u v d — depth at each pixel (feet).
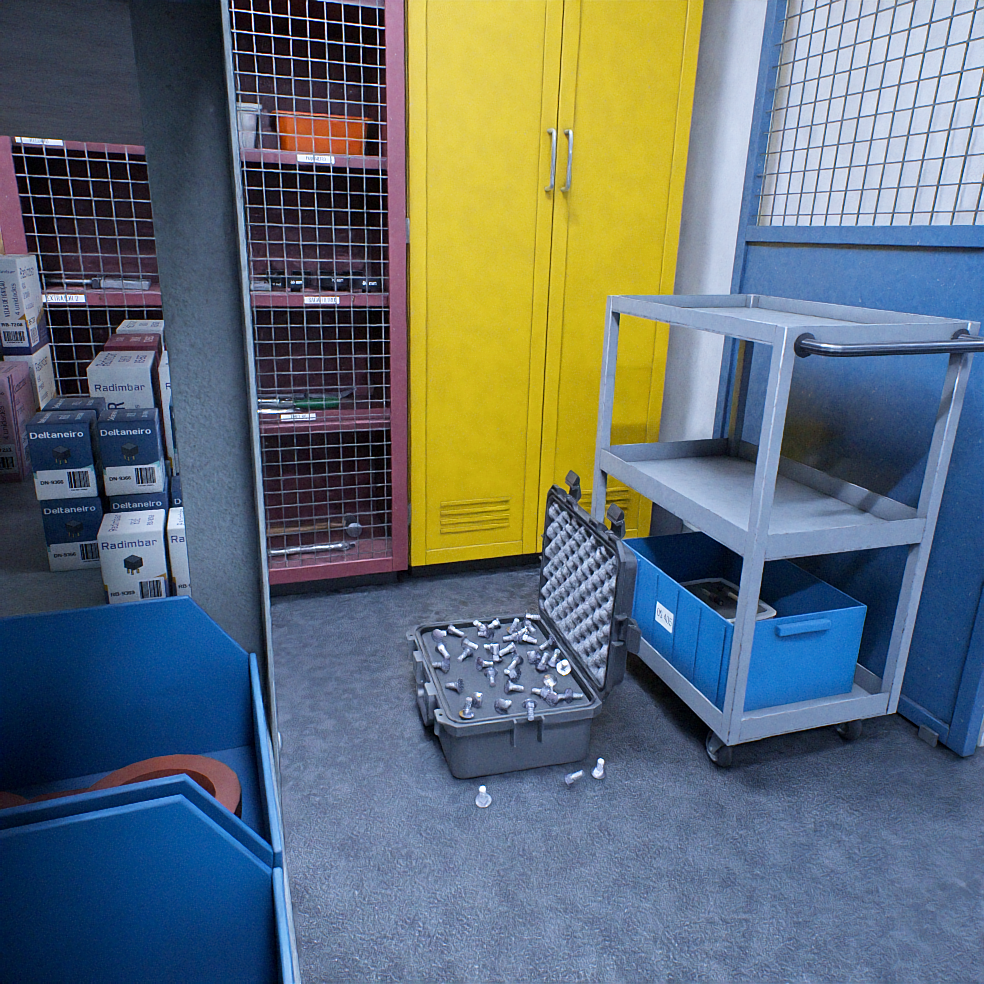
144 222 7.240
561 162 6.951
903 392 5.631
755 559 4.539
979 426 5.104
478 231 6.916
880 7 5.902
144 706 1.131
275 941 0.803
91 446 1.754
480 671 5.529
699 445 6.612
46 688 1.078
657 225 7.443
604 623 5.222
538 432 7.671
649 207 7.363
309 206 7.642
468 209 6.832
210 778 1.017
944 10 5.420
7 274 2.612
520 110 6.726
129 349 2.450
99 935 0.734
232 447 1.194
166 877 0.738
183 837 0.732
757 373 7.102
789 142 6.864
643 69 6.961
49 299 6.186
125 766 1.149
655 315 5.333
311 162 6.487
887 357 5.740
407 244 6.800
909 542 4.902
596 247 7.313
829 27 6.061
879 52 5.931
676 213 7.447
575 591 5.587
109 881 0.721
